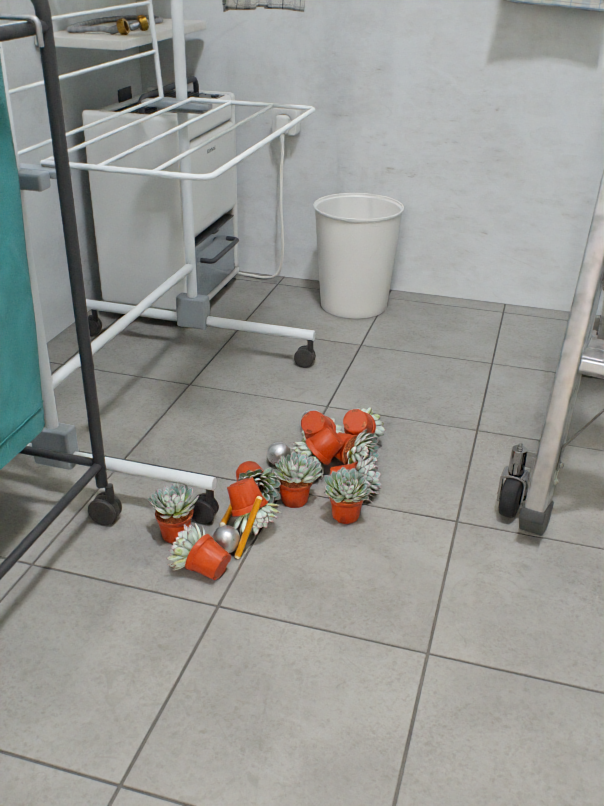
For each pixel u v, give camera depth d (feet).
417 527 4.468
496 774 3.172
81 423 5.336
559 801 3.078
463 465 4.990
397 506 4.627
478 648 3.725
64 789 3.088
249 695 3.478
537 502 4.231
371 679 3.562
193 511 4.432
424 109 6.595
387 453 5.090
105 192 6.181
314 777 3.148
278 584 4.065
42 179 3.773
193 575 4.111
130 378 5.872
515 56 6.235
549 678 3.582
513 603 3.977
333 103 6.772
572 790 3.118
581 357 4.124
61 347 6.281
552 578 4.134
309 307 7.012
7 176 3.383
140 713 3.390
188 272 5.885
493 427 5.375
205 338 6.457
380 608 3.933
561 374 4.123
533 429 5.361
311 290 7.338
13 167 3.414
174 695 3.471
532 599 4.002
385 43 6.448
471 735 3.323
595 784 3.141
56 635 3.752
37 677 3.542
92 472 4.204
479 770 3.186
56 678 3.539
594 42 6.047
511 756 3.242
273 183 7.234
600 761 3.229
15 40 5.436
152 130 5.849
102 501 4.365
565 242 6.771
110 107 6.047
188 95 6.595
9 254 3.494
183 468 4.915
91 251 6.774
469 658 3.673
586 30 6.026
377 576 4.126
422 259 7.177
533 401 5.679
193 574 4.117
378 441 5.207
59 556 4.218
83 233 6.612
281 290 7.327
